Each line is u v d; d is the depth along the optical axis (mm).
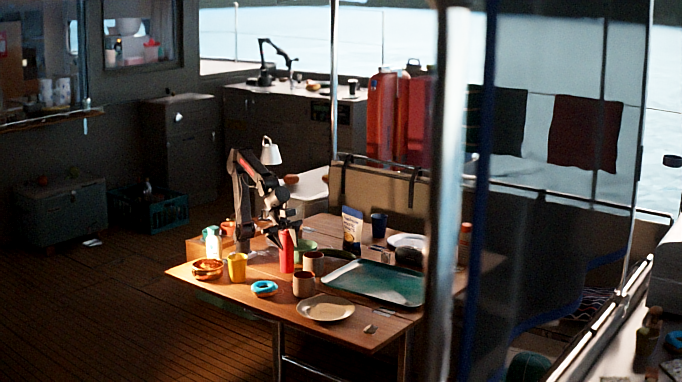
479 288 1067
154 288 4344
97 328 3777
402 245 2846
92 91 5400
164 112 5614
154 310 4036
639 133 1688
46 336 3642
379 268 2771
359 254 2915
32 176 5084
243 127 6438
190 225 5548
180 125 5766
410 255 2790
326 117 5812
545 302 1395
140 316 3951
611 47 1540
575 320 2786
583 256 1436
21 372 3244
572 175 1339
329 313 2370
